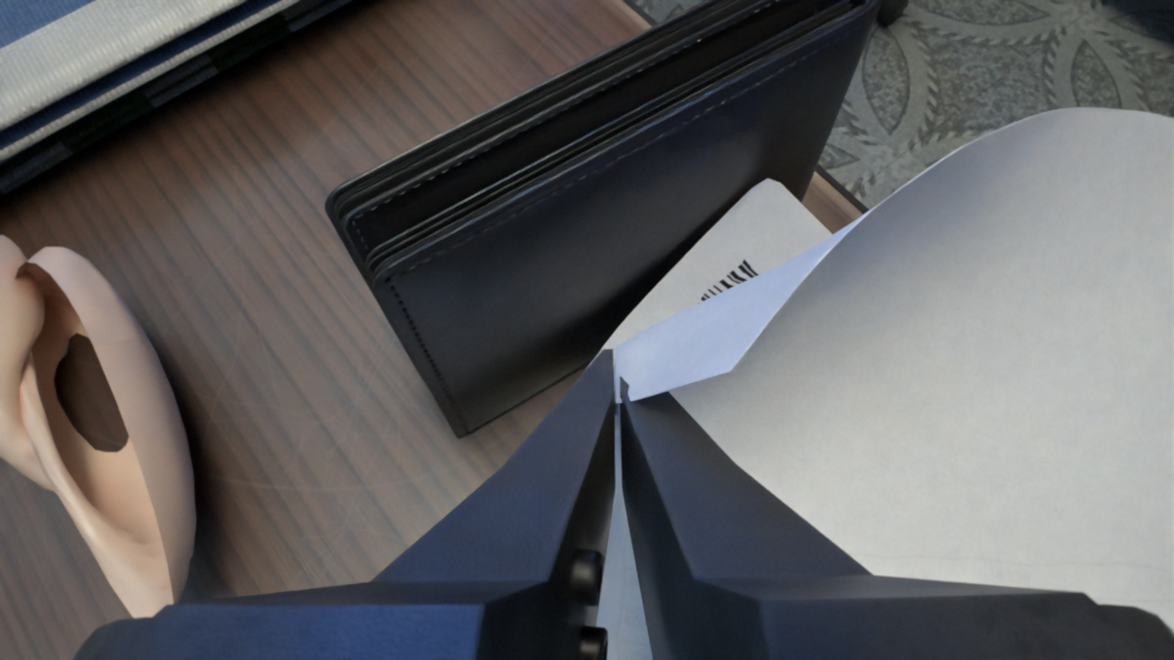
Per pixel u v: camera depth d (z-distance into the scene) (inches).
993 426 5.91
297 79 9.83
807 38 5.66
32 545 7.45
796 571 2.84
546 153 5.62
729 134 5.78
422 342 5.77
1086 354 5.92
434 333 5.73
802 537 3.03
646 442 3.77
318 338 8.36
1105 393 5.97
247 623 1.99
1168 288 6.07
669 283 6.99
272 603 2.07
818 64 5.80
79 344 8.33
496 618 2.15
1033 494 5.93
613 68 5.61
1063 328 5.85
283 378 8.17
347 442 7.88
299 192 9.13
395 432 7.93
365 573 7.36
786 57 5.55
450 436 7.91
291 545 7.46
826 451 5.83
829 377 5.65
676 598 3.20
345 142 9.42
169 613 2.02
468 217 5.06
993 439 5.91
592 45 10.05
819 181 9.18
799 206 6.94
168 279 8.65
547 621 2.87
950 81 47.13
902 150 44.99
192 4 8.63
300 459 7.81
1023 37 48.64
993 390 5.87
